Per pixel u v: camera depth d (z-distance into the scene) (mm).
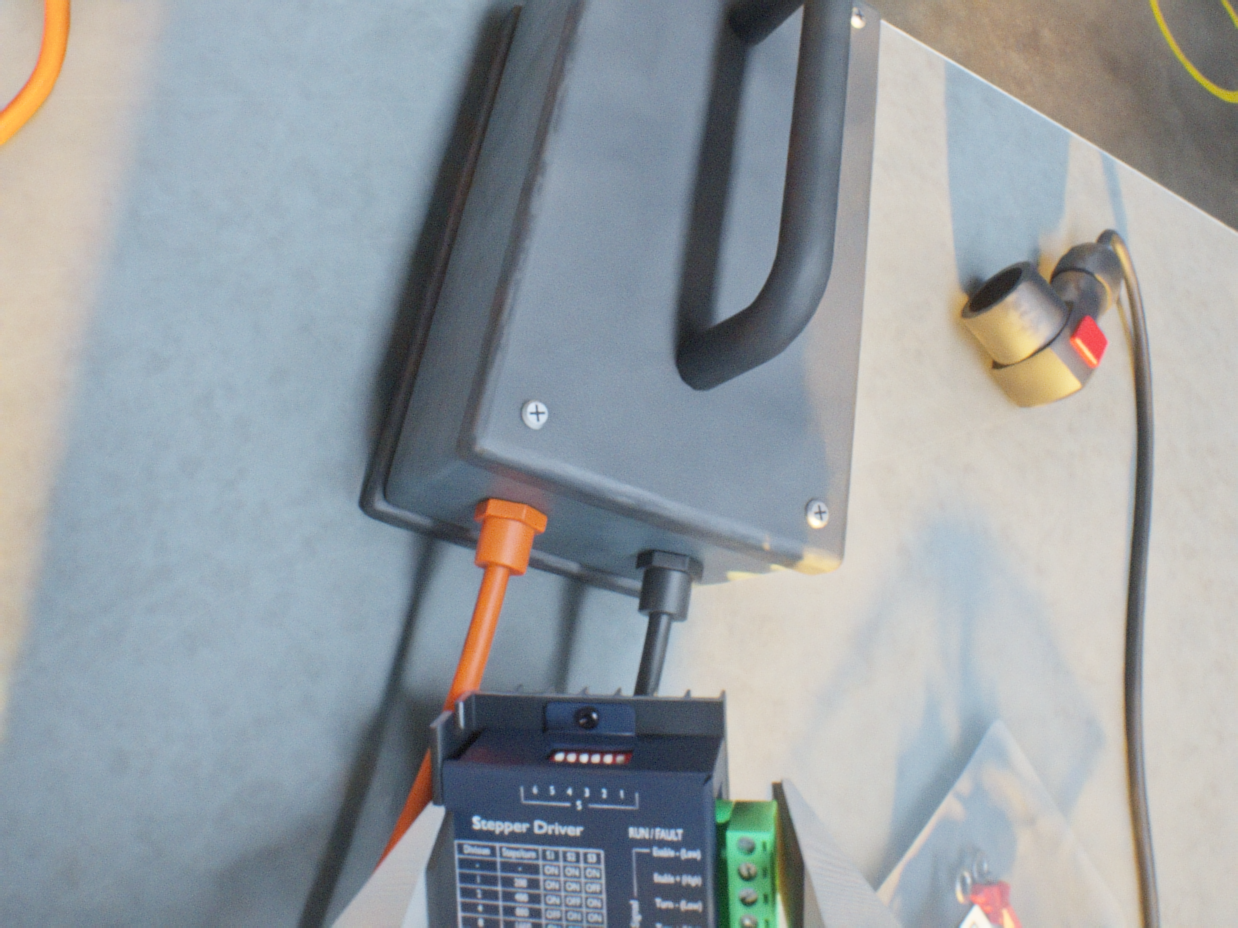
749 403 244
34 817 218
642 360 235
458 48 346
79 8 290
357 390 289
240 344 278
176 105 293
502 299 228
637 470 224
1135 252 486
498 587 239
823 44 236
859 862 306
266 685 250
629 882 198
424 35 341
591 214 242
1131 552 411
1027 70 1881
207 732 241
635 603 304
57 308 259
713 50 280
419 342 290
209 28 306
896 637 342
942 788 329
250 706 247
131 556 247
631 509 224
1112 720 374
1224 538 443
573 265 235
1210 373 481
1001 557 377
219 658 248
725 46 283
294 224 297
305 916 235
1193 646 409
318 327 290
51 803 220
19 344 252
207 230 285
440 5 349
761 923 192
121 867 222
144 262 274
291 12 321
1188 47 2220
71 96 280
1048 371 383
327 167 308
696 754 207
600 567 284
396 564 276
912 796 323
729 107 275
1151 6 2203
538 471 215
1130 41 2103
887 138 429
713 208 260
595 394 226
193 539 255
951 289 415
